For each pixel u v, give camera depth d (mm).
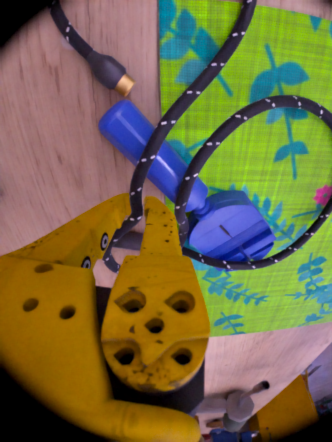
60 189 136
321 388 4500
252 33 97
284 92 113
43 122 112
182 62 102
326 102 117
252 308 228
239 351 296
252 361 325
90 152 125
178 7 88
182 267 53
